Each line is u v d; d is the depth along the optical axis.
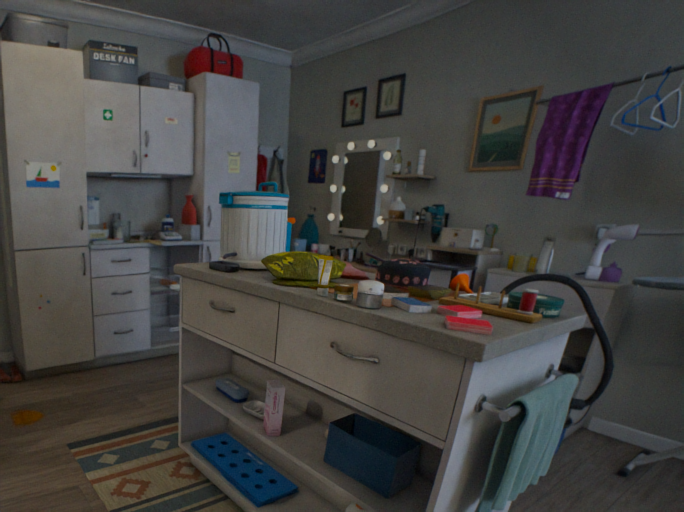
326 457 1.304
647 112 1.942
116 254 3.025
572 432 2.268
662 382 2.033
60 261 2.848
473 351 0.784
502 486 0.895
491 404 0.850
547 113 2.041
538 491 1.777
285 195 1.542
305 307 1.168
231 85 3.025
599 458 2.020
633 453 2.064
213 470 1.806
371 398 1.043
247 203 1.526
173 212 3.635
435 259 2.768
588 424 2.317
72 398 2.756
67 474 1.969
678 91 1.713
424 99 2.815
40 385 2.952
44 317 2.914
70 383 2.988
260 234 1.554
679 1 1.849
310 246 3.938
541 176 2.103
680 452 1.792
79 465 2.041
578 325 1.024
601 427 2.258
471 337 0.802
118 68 2.882
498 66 2.396
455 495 0.970
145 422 2.458
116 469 2.007
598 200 2.123
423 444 1.213
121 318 3.198
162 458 2.098
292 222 1.791
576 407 1.893
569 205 2.229
